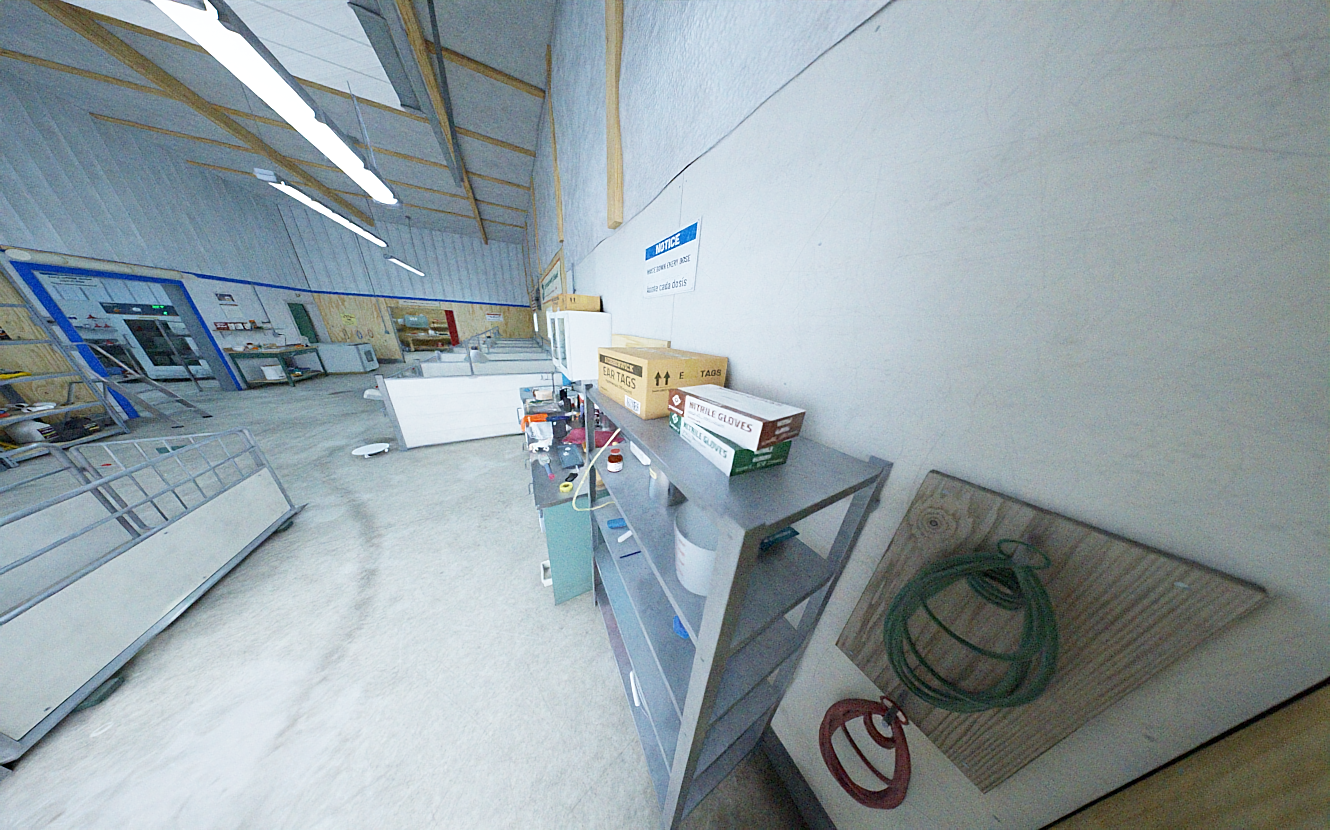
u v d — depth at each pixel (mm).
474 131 3391
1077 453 329
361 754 889
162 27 979
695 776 629
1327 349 222
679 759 556
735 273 784
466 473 2520
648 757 833
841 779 616
